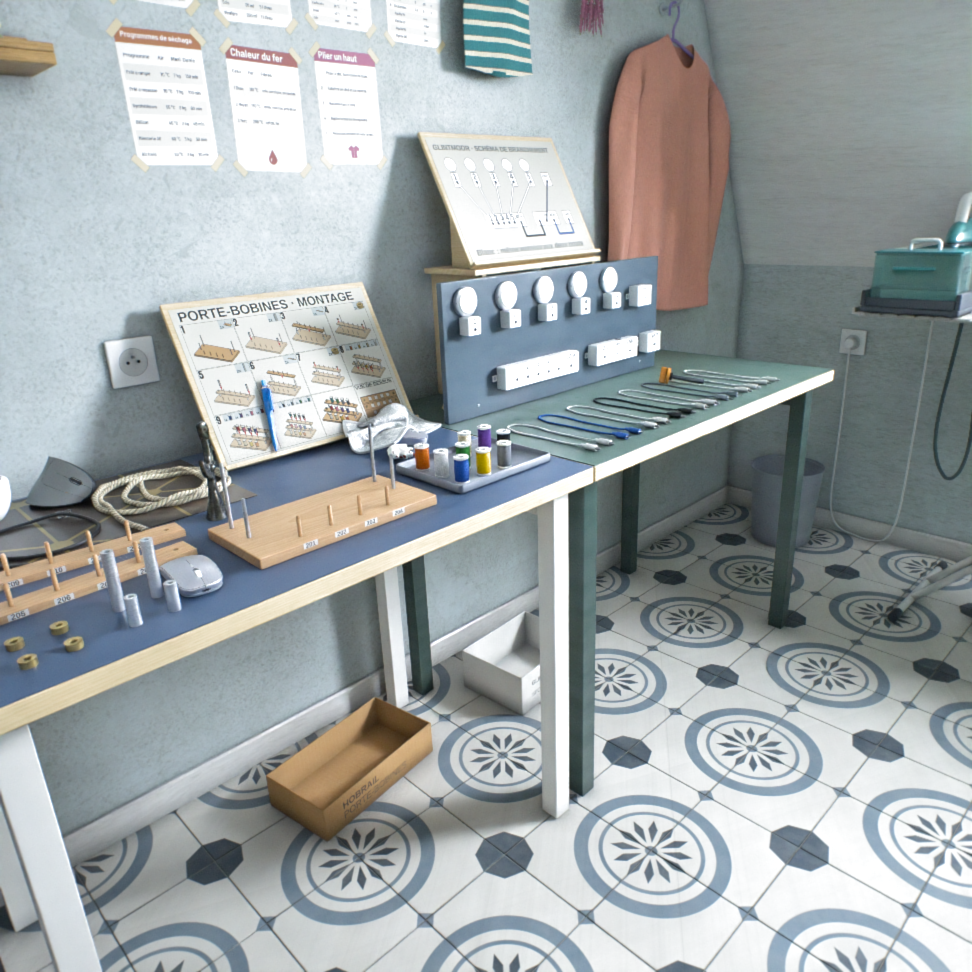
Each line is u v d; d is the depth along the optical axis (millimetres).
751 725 1811
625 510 2503
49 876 831
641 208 2219
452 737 1813
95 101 1240
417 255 1764
